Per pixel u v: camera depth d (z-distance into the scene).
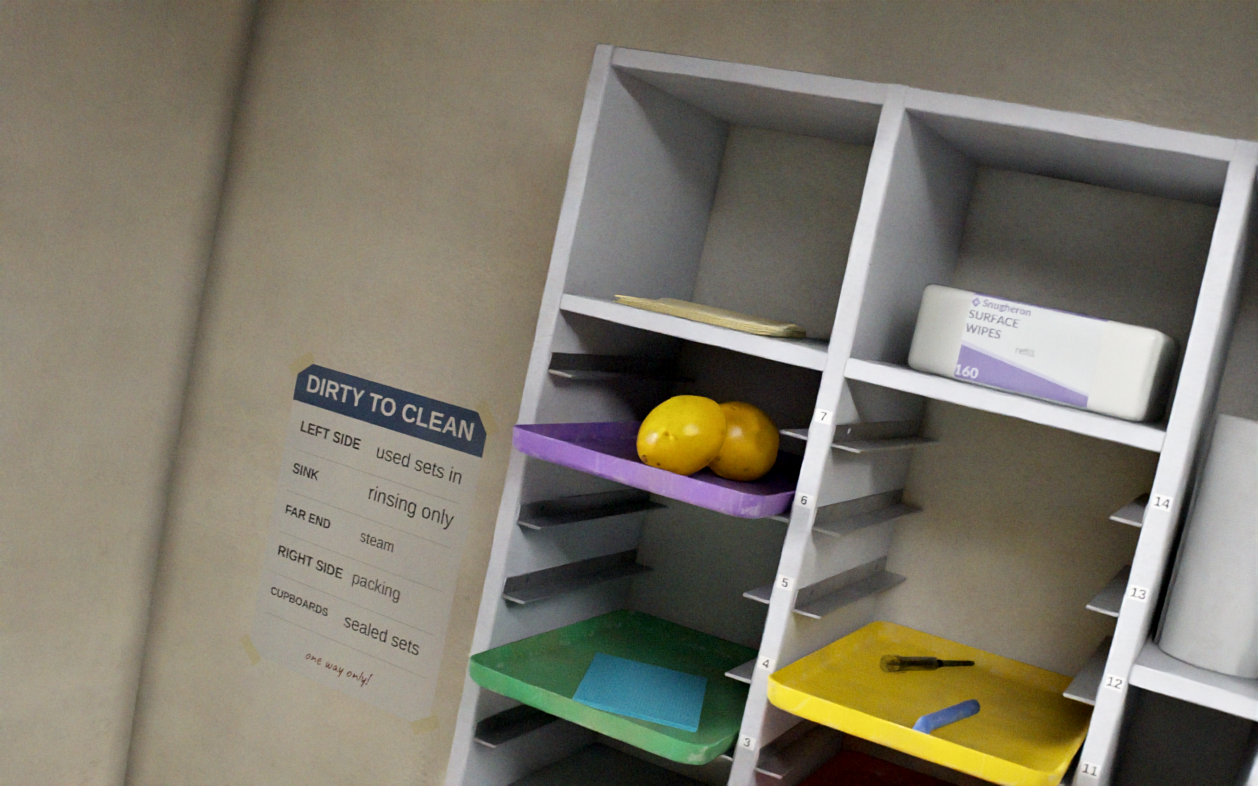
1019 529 1.334
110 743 1.851
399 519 1.672
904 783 1.374
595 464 1.145
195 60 1.706
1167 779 1.269
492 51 1.615
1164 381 1.099
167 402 1.808
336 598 1.716
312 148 1.735
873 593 1.269
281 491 1.756
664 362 1.460
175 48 1.671
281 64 1.760
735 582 1.469
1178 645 1.056
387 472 1.680
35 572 1.665
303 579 1.740
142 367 1.752
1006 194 1.340
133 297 1.710
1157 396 1.085
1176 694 0.997
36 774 1.736
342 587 1.712
